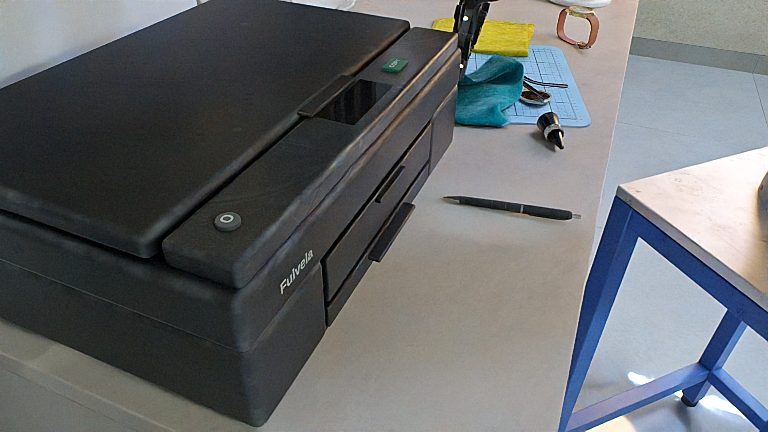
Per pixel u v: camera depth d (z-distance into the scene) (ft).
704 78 9.119
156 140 1.284
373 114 1.439
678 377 3.809
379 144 1.456
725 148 7.268
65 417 1.474
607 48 3.212
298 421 1.259
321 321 1.374
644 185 2.400
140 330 1.168
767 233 2.146
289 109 1.424
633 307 4.942
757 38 9.067
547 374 1.375
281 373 1.225
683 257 2.165
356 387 1.335
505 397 1.320
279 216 1.086
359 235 1.475
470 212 1.910
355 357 1.406
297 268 1.166
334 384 1.340
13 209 1.123
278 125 1.361
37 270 1.205
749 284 1.921
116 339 1.239
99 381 1.334
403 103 1.580
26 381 1.438
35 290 1.265
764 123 7.863
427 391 1.329
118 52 1.710
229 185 1.168
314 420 1.262
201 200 1.132
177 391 1.263
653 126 7.726
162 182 1.147
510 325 1.502
